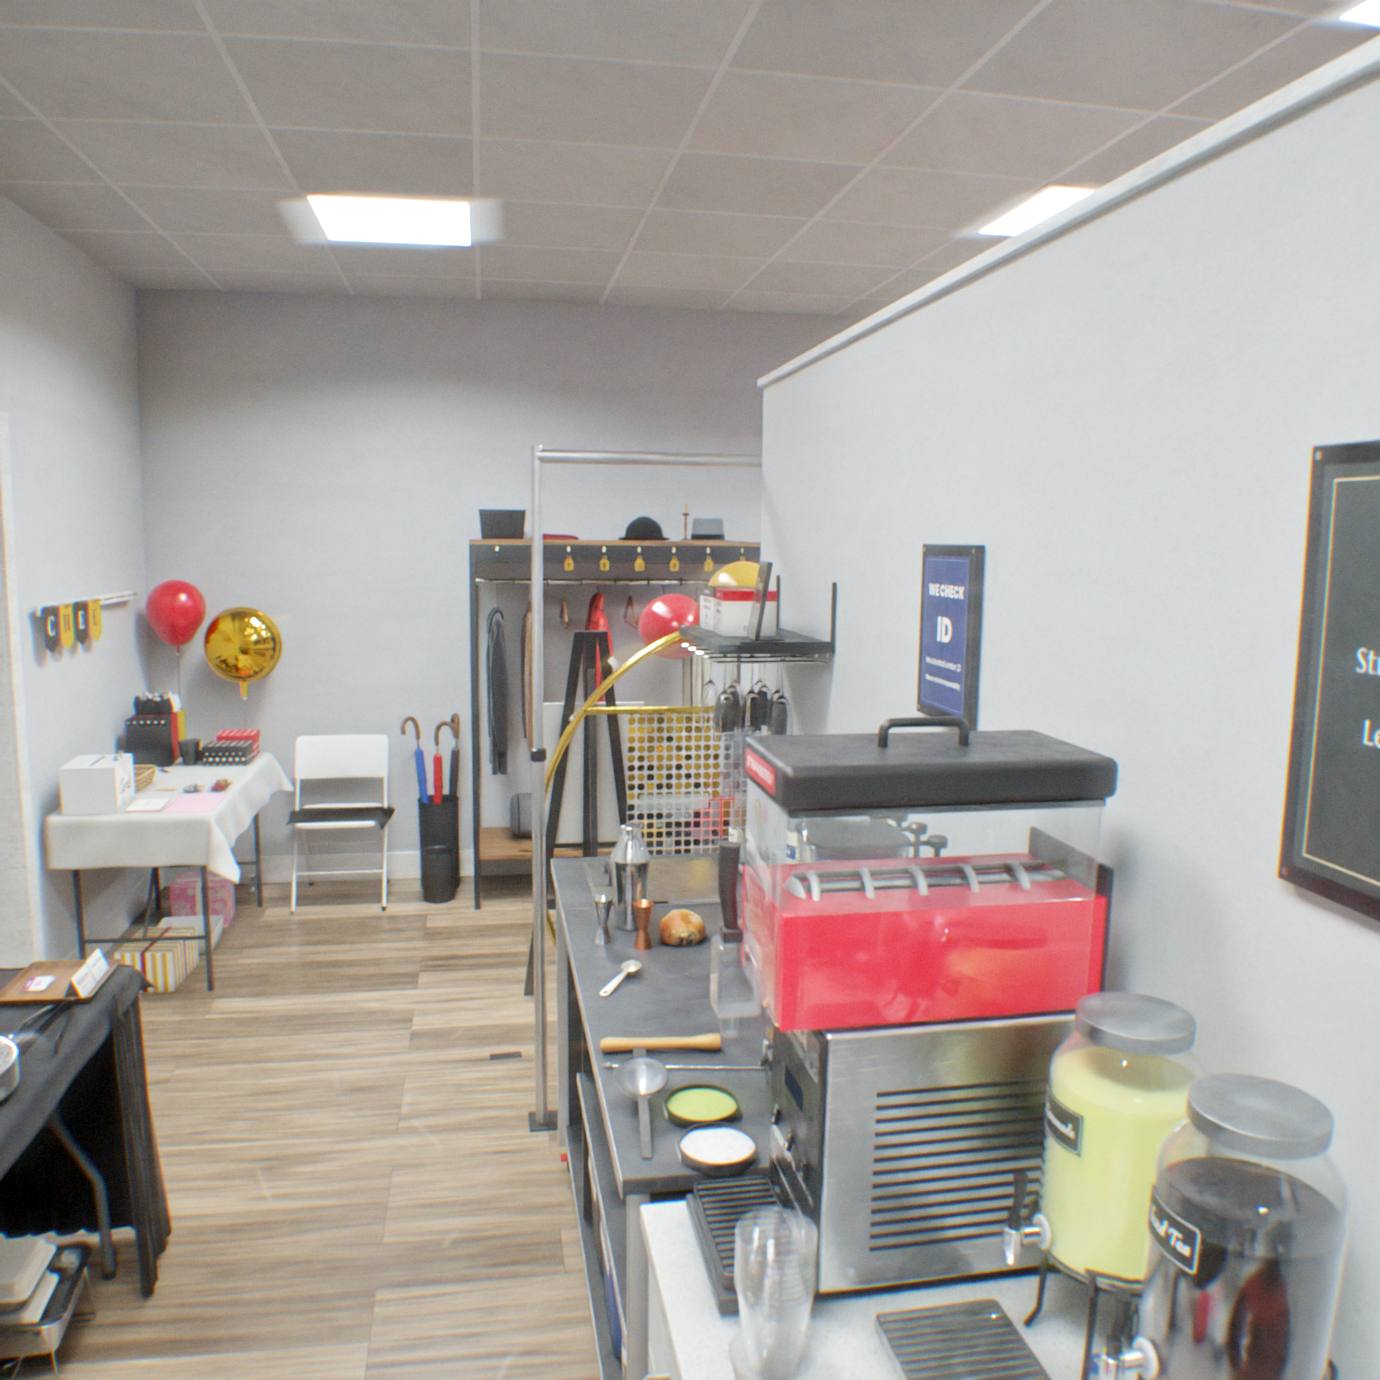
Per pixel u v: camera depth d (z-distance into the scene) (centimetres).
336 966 452.8
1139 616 131.8
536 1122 331.7
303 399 533.8
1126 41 247.9
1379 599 93.0
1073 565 146.7
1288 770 104.6
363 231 414.3
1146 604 130.3
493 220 404.5
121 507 495.4
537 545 309.1
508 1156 314.1
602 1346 216.6
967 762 118.6
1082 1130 106.7
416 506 549.9
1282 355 106.4
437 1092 350.4
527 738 542.2
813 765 115.9
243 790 459.4
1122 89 275.3
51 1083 205.1
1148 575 129.8
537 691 314.5
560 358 552.4
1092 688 142.5
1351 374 97.5
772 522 300.4
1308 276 102.4
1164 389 125.8
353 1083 355.0
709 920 247.8
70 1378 222.5
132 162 336.1
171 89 280.2
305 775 536.3
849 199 374.7
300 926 498.7
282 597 544.5
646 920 229.0
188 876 504.4
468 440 550.0
